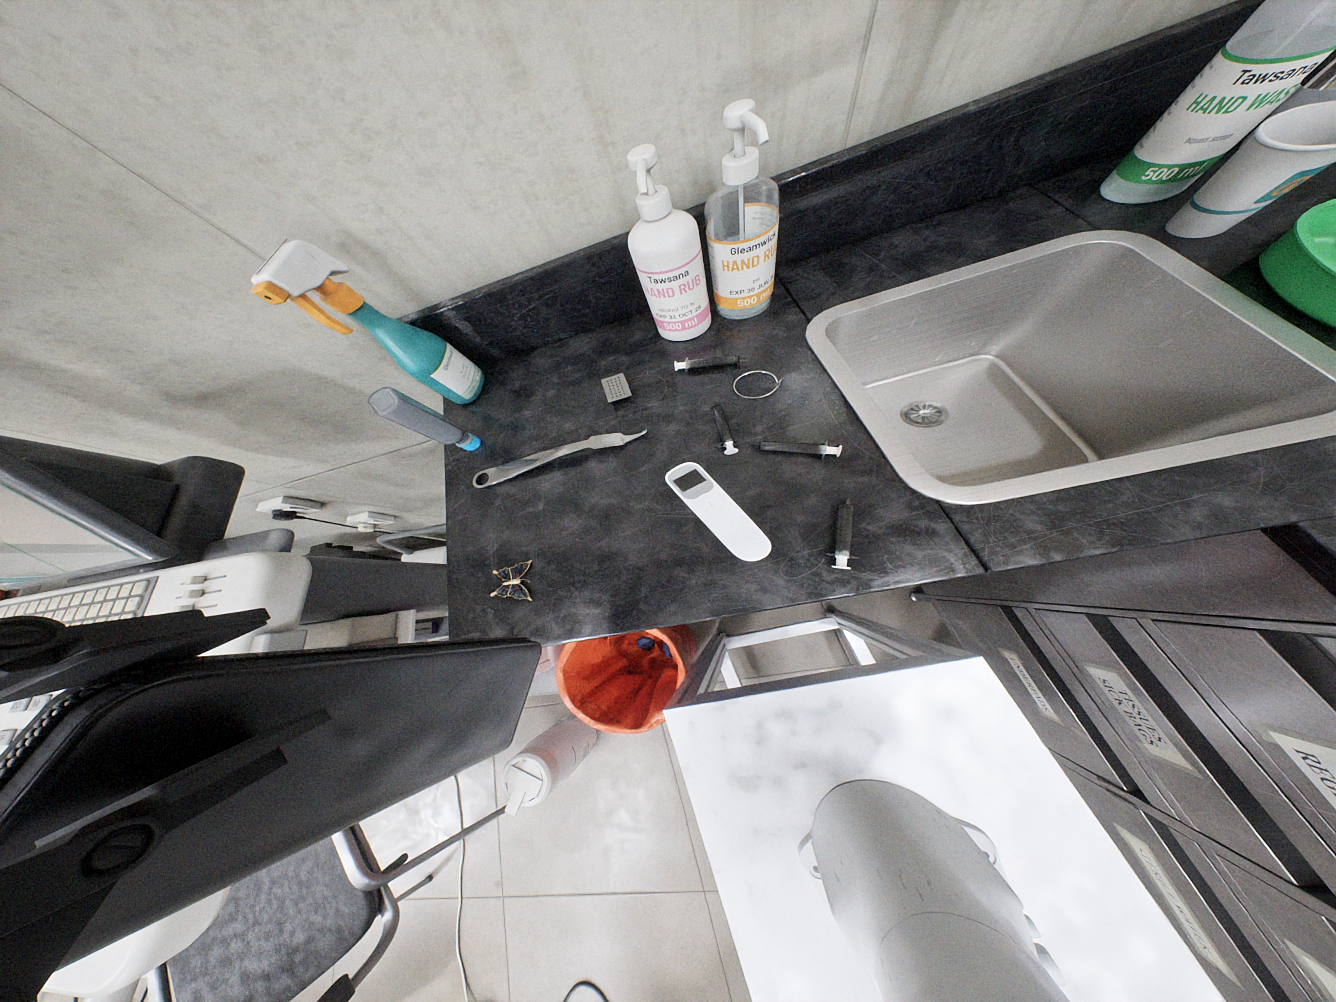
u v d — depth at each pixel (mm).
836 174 348
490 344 479
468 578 390
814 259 433
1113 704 486
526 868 985
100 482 404
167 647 96
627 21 244
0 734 361
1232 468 259
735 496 347
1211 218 310
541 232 367
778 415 367
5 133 244
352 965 1005
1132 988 285
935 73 299
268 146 272
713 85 283
